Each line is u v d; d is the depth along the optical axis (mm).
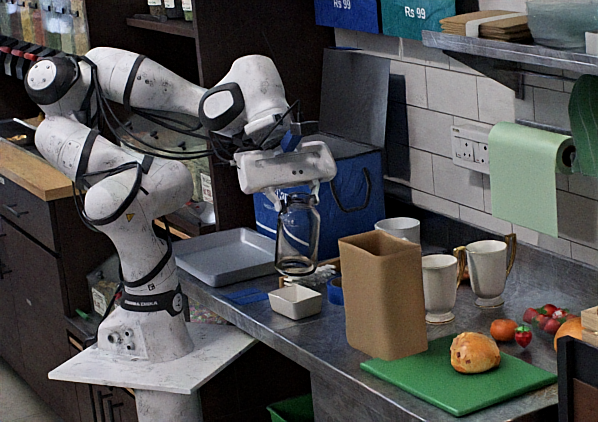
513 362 2437
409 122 3199
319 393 2641
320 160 2732
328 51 3375
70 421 4352
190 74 4181
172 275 2807
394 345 2500
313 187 2729
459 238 3067
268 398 3565
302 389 3607
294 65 3415
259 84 2717
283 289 2884
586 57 2249
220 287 3058
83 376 2772
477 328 2655
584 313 2175
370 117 3208
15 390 4985
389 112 3272
